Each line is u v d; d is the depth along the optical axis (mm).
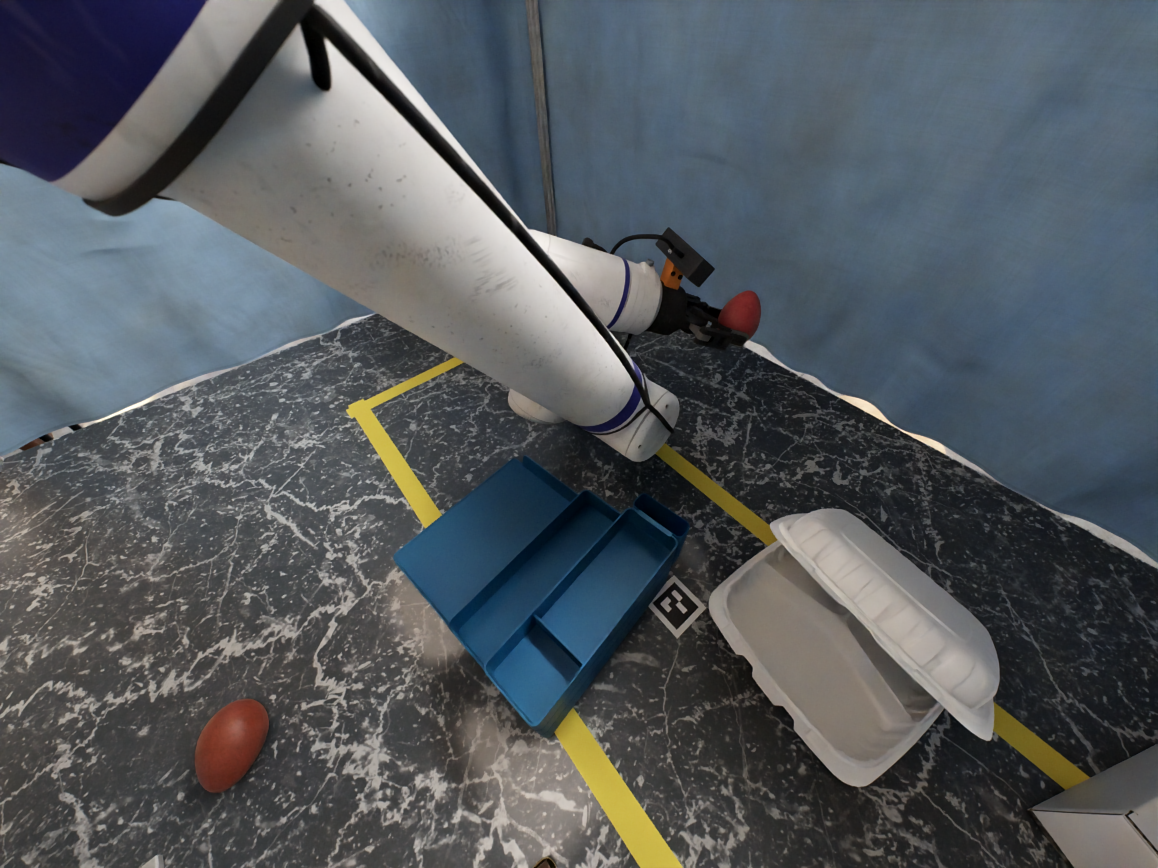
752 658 463
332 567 586
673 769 428
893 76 532
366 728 458
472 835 398
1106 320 493
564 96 971
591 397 363
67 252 671
